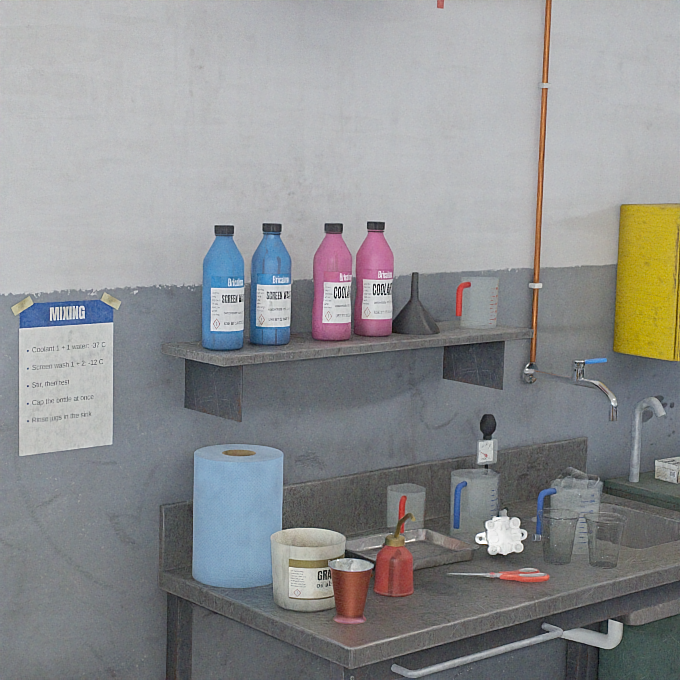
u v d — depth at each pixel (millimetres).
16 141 2848
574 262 3934
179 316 3137
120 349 3052
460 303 3475
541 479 3921
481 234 3696
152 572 3168
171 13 3039
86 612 3072
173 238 3105
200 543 3081
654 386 4217
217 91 3134
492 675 3910
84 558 3054
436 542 3419
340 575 2834
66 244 2943
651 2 4014
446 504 3699
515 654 3960
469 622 2908
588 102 3897
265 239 3117
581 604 3126
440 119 3560
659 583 3294
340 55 3339
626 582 3217
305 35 3268
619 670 4076
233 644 3334
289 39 3241
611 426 4113
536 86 3762
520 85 3724
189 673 3187
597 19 3882
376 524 3552
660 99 4087
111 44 2957
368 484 3520
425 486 3644
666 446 4285
